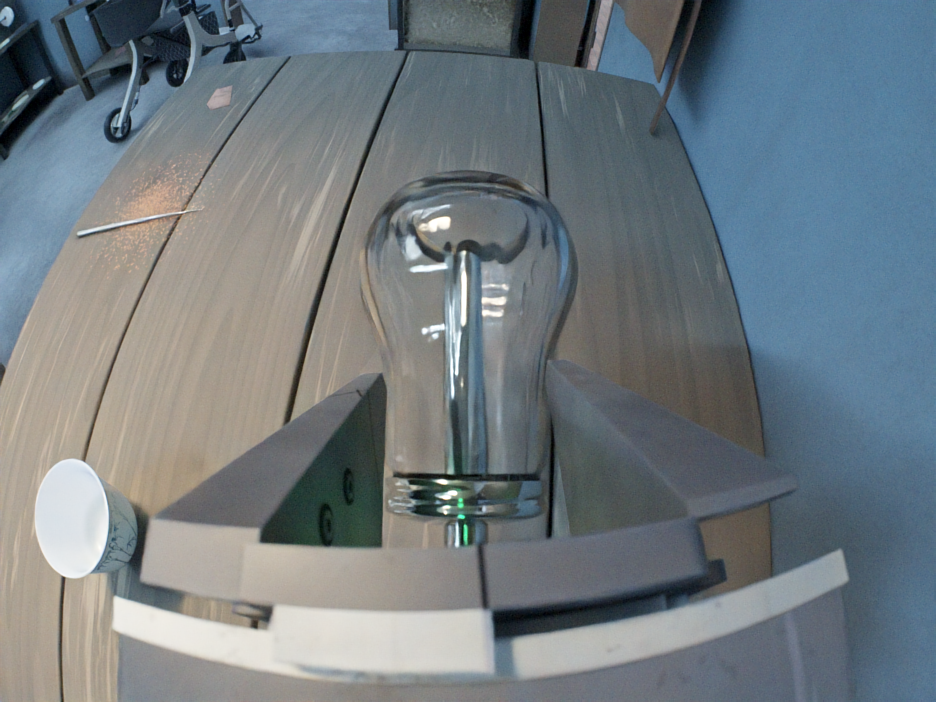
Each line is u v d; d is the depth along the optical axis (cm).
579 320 28.5
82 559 16.9
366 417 11.5
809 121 20.4
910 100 11.1
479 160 35.5
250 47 213.9
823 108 18.7
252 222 31.4
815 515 18.9
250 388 25.2
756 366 27.8
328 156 35.2
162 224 31.4
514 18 176.8
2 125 167.2
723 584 20.6
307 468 6.9
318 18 233.3
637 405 8.9
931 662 6.6
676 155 38.3
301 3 252.6
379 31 218.7
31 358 24.8
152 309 27.5
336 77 42.1
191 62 151.3
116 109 155.6
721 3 28.1
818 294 21.2
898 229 14.0
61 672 14.4
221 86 42.3
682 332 28.5
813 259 21.6
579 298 29.3
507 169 35.2
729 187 32.0
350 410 10.1
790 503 21.5
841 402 18.5
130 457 22.4
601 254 31.3
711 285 30.7
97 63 188.7
